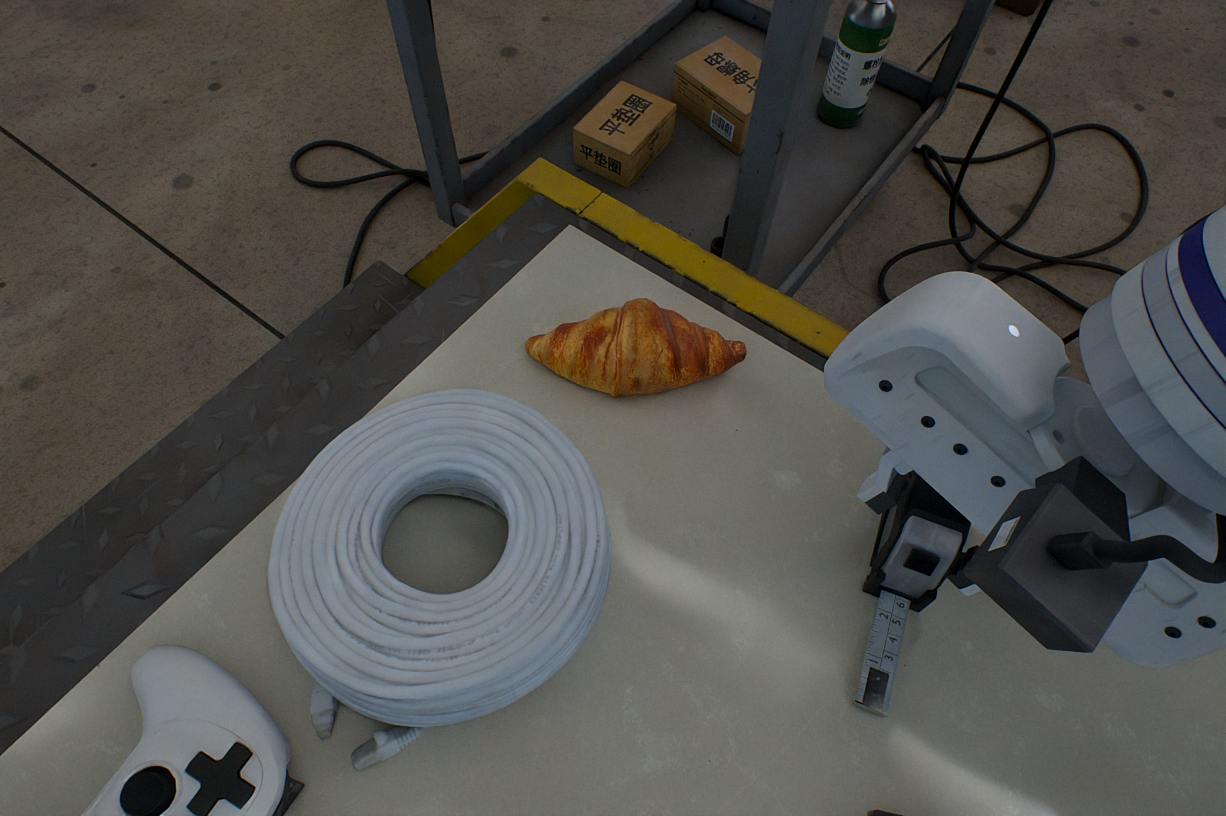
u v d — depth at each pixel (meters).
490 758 0.383
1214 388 0.242
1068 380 0.334
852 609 0.424
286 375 0.790
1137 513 0.309
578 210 0.573
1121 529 0.280
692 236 1.014
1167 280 0.259
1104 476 0.299
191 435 0.753
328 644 0.352
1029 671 0.409
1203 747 0.392
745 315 0.526
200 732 0.344
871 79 1.064
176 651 0.368
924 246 1.177
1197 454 0.255
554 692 0.400
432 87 0.846
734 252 0.711
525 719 0.393
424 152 0.929
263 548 0.436
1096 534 0.252
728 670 0.407
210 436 0.753
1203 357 0.243
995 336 0.314
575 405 0.487
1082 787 0.382
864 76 1.053
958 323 0.310
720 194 1.054
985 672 0.409
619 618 0.420
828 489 0.461
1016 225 1.244
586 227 0.564
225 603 0.420
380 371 0.498
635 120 1.037
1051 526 0.270
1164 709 0.401
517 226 0.563
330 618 0.360
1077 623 0.262
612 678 0.404
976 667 0.410
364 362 0.501
